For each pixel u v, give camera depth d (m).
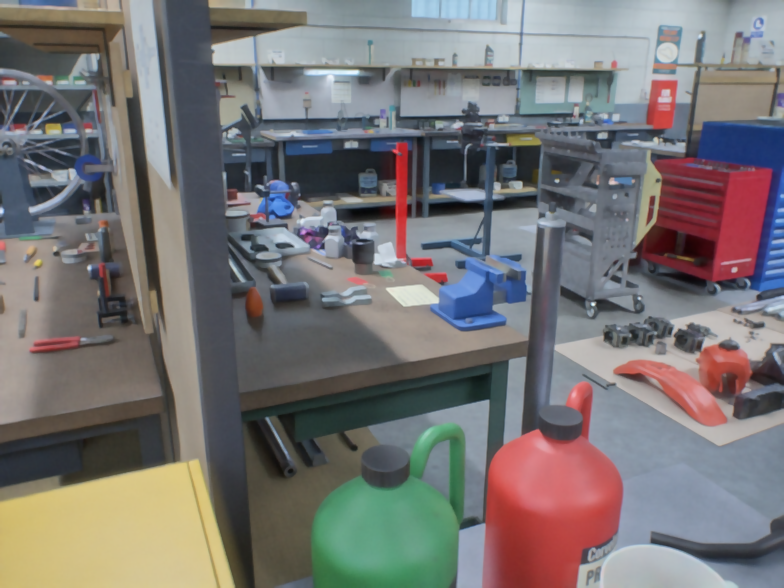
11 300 1.803
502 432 1.517
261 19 1.040
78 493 0.652
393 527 0.605
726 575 0.826
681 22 8.418
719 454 2.635
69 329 1.602
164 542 0.585
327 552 0.611
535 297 1.002
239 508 0.791
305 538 1.817
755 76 5.126
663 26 8.315
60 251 2.301
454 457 0.712
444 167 7.620
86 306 1.761
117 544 0.582
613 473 0.714
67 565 0.556
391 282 1.818
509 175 7.658
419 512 0.621
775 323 4.034
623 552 0.588
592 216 4.503
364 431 2.364
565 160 4.499
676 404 3.027
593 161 3.960
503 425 1.513
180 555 0.569
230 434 0.757
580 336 3.821
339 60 6.755
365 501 0.620
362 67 6.703
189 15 0.612
